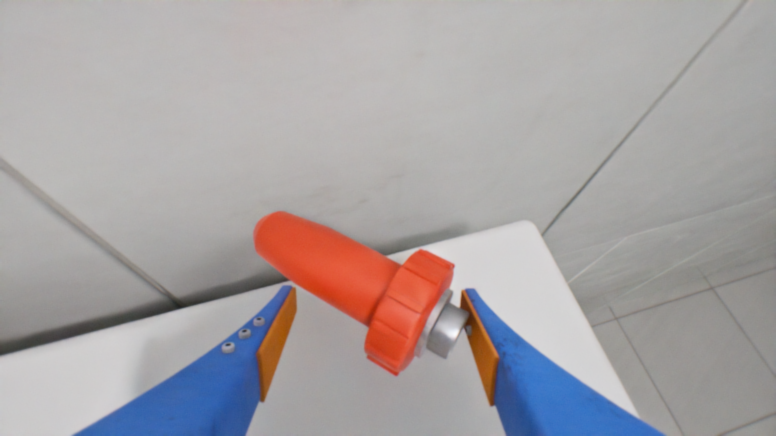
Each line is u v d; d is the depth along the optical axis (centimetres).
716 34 19.5
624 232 45.7
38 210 16.3
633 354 101.2
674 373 99.4
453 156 21.8
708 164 34.5
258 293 17.6
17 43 10.8
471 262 18.6
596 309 102.9
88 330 27.1
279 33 12.7
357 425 15.3
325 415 15.4
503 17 14.8
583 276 61.0
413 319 10.4
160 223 19.4
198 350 16.3
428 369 16.3
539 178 27.2
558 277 18.5
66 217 17.3
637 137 26.2
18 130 13.0
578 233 40.8
